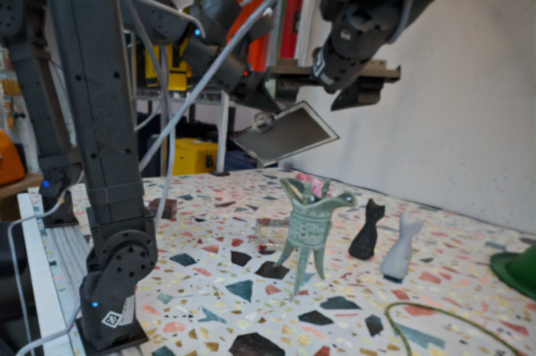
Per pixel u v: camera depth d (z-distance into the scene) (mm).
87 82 253
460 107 873
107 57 251
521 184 780
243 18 1782
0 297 1985
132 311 358
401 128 1005
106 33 245
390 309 477
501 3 774
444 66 881
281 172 1346
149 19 521
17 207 2585
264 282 536
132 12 303
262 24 527
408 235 537
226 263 593
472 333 432
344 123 1190
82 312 350
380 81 430
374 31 317
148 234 320
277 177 1258
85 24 239
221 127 1189
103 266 315
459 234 762
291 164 1391
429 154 948
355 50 345
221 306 471
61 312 452
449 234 760
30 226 735
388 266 560
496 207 828
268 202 951
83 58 246
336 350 395
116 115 270
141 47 3244
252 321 442
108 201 294
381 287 533
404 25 312
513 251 682
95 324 343
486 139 833
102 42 246
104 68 254
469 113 861
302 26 1222
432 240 724
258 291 511
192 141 2629
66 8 231
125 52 307
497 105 805
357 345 404
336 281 546
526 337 428
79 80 254
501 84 793
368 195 1056
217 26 520
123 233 308
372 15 316
